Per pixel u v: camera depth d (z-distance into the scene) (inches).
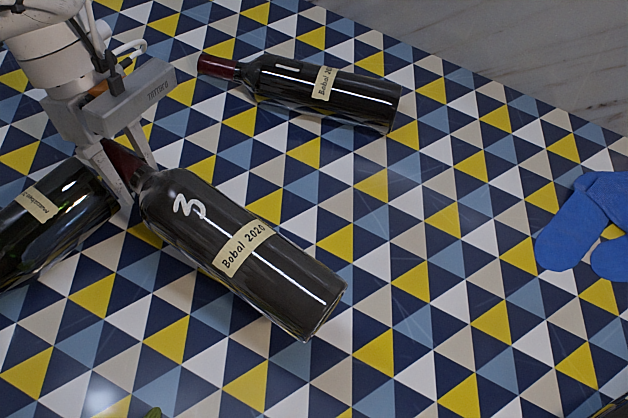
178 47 37.59
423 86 37.50
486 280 30.38
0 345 26.58
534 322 29.33
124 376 26.29
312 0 40.74
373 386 26.96
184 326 27.75
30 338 26.86
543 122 36.68
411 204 32.55
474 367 27.83
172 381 26.34
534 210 33.01
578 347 28.81
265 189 32.29
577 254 31.47
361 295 29.35
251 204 31.69
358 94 32.89
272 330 28.00
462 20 36.14
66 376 26.09
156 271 29.14
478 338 28.63
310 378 26.92
